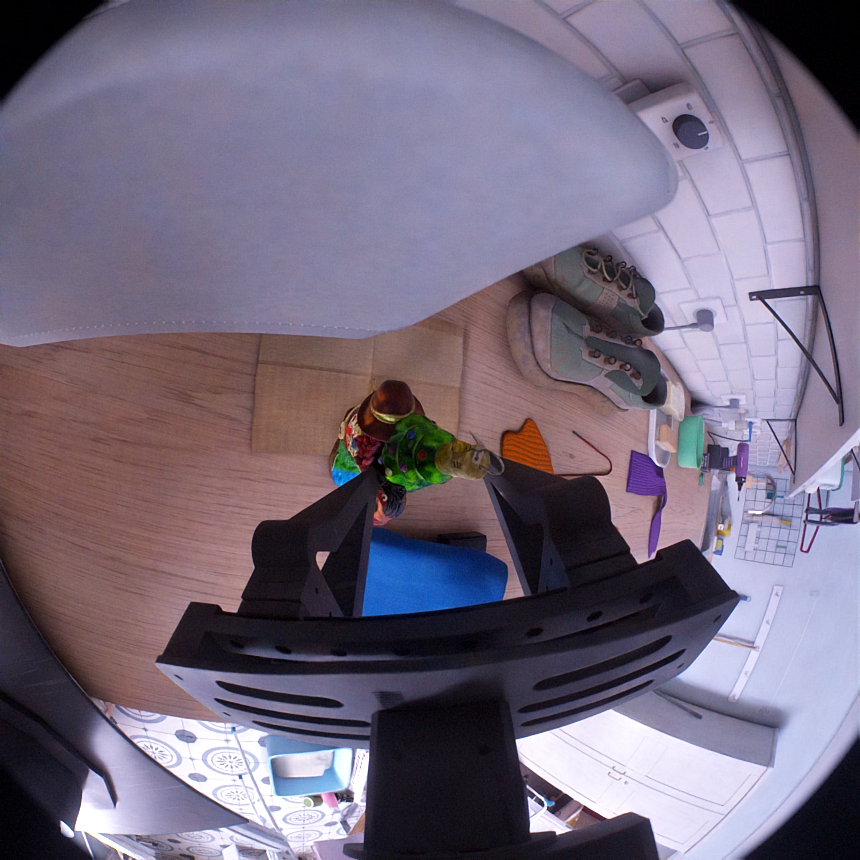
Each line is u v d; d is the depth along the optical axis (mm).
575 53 120
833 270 115
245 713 60
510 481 112
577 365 328
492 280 55
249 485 217
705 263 313
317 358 238
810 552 826
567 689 50
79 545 142
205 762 766
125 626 155
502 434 340
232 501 210
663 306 464
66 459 139
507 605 66
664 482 581
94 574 146
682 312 451
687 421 678
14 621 72
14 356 105
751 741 501
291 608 72
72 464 142
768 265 235
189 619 68
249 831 142
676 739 844
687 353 577
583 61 125
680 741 816
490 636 62
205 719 178
